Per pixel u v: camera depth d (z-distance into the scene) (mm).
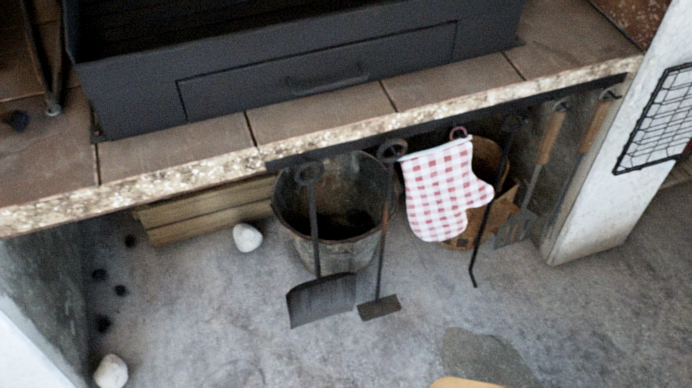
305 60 915
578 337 1445
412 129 985
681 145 1300
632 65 1057
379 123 953
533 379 1379
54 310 1259
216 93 906
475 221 1508
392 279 1551
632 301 1505
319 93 975
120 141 917
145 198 907
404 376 1386
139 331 1463
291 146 926
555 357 1413
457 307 1499
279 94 949
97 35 906
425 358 1414
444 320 1476
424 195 1094
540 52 1047
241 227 1588
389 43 944
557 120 1044
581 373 1387
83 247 1623
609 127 1191
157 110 899
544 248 1568
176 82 939
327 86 915
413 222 1160
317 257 1129
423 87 991
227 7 951
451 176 1063
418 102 968
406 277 1555
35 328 1125
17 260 1126
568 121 1318
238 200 1578
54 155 899
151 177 878
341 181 1574
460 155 1026
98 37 903
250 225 1613
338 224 1638
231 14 938
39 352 1113
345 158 1521
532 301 1508
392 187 1429
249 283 1547
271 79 921
